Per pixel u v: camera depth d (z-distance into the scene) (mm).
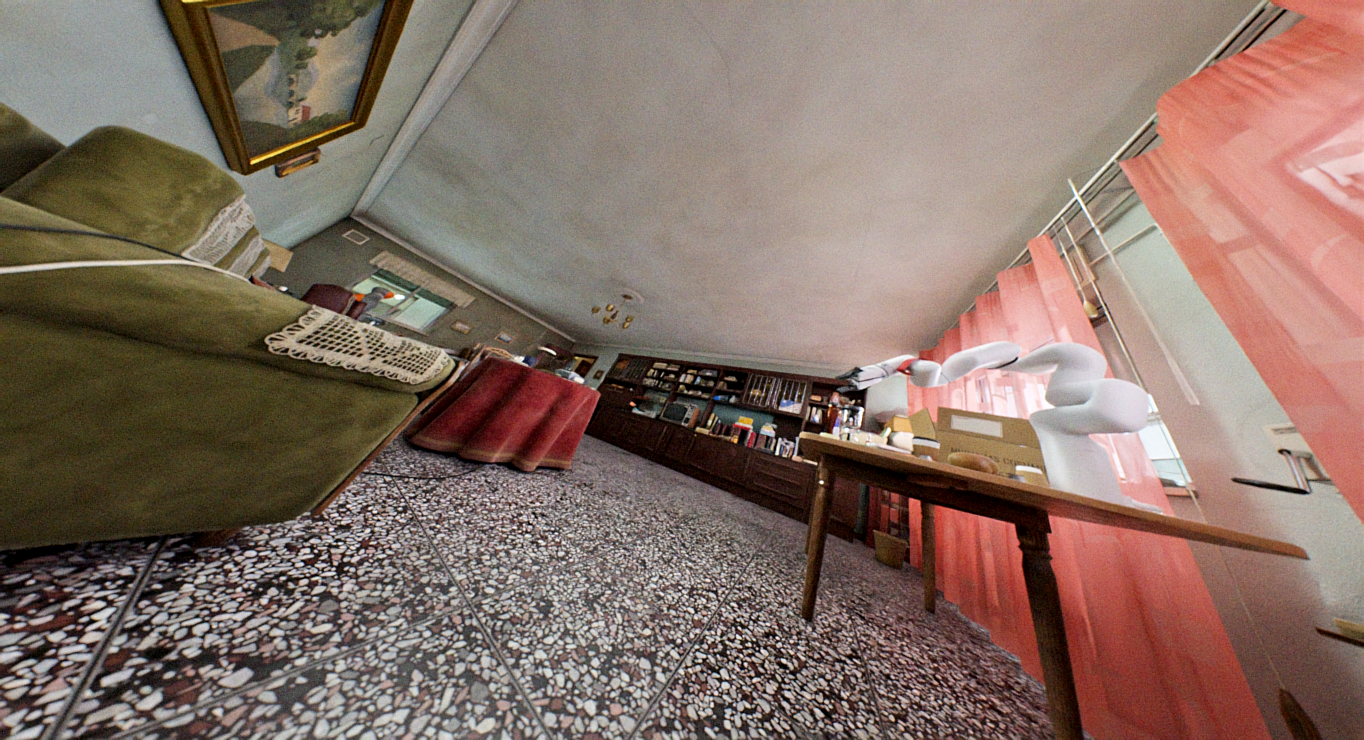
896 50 967
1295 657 576
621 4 1059
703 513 1775
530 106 1549
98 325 370
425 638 450
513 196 2342
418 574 576
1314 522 582
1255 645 627
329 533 613
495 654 460
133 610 369
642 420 4035
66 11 484
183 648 346
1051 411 698
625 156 1671
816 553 953
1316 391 509
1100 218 1210
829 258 1962
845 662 721
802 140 1314
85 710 277
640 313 4015
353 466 590
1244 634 644
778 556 1393
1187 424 811
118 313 364
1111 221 1169
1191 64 825
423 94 1614
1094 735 697
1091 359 729
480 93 1563
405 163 2348
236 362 456
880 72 1028
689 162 1587
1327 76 587
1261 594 631
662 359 4896
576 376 1827
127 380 381
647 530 1201
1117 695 692
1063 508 656
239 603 417
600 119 1503
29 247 318
